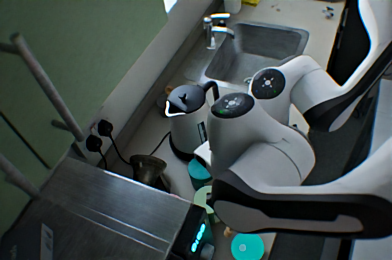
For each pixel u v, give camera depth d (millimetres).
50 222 712
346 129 2179
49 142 441
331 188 345
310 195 356
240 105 491
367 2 606
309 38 1421
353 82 622
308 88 657
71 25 422
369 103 2143
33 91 394
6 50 330
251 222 426
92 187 754
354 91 619
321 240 1759
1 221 397
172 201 706
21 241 637
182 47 1397
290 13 1552
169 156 1134
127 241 663
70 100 457
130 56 561
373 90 1992
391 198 302
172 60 1353
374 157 332
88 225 696
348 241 1496
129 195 729
